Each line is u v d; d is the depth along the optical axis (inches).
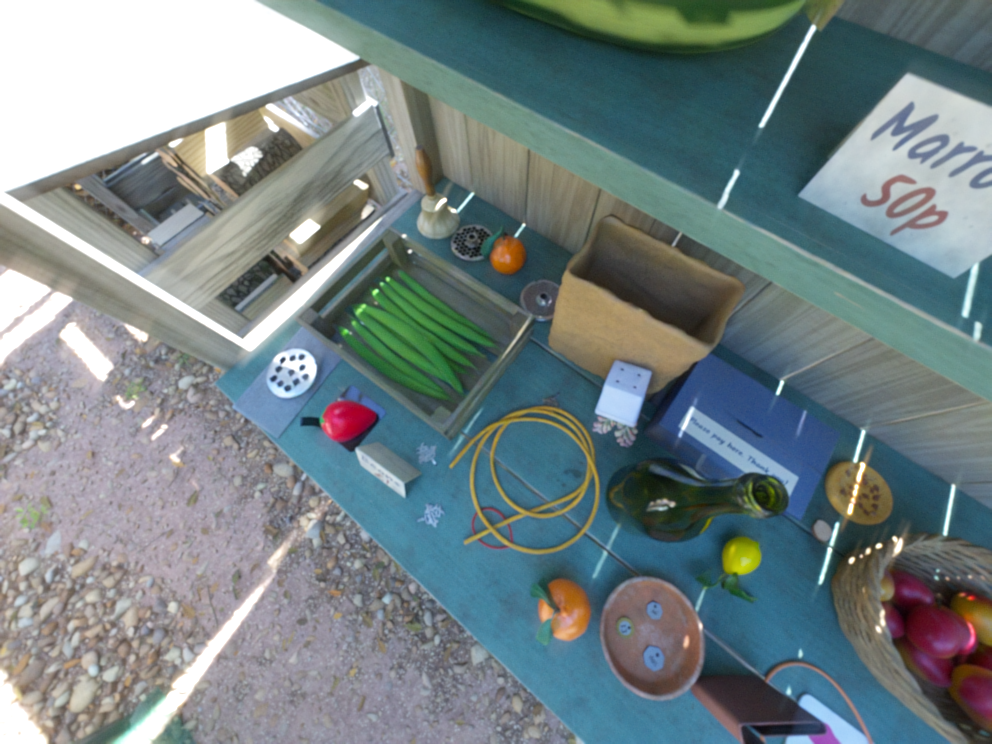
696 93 9.44
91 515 51.84
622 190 8.92
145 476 53.70
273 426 22.32
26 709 44.51
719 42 8.34
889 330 7.38
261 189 24.85
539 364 23.64
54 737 43.53
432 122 25.52
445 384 22.93
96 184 45.95
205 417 57.11
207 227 23.59
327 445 21.95
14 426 57.33
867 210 7.58
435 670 44.98
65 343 61.66
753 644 18.13
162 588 48.70
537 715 43.07
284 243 35.97
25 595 48.76
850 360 18.93
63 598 48.06
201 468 54.02
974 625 16.93
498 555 19.71
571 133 8.63
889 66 9.74
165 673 45.66
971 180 6.54
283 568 48.94
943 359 7.14
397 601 47.58
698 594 18.93
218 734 42.87
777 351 21.57
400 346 22.99
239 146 37.06
